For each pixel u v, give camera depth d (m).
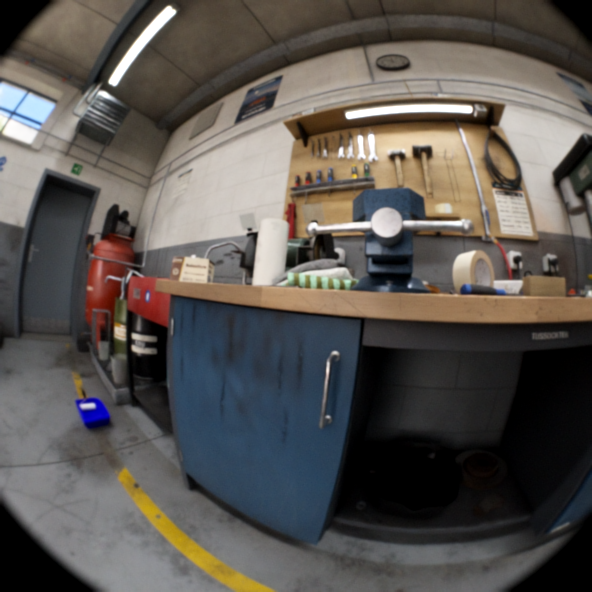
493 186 0.734
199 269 0.569
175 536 0.241
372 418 0.882
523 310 0.194
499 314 0.213
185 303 0.552
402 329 0.315
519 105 0.596
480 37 0.566
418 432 0.766
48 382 0.656
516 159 0.621
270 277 0.623
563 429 0.175
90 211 1.739
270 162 1.404
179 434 0.523
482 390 0.669
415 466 0.565
